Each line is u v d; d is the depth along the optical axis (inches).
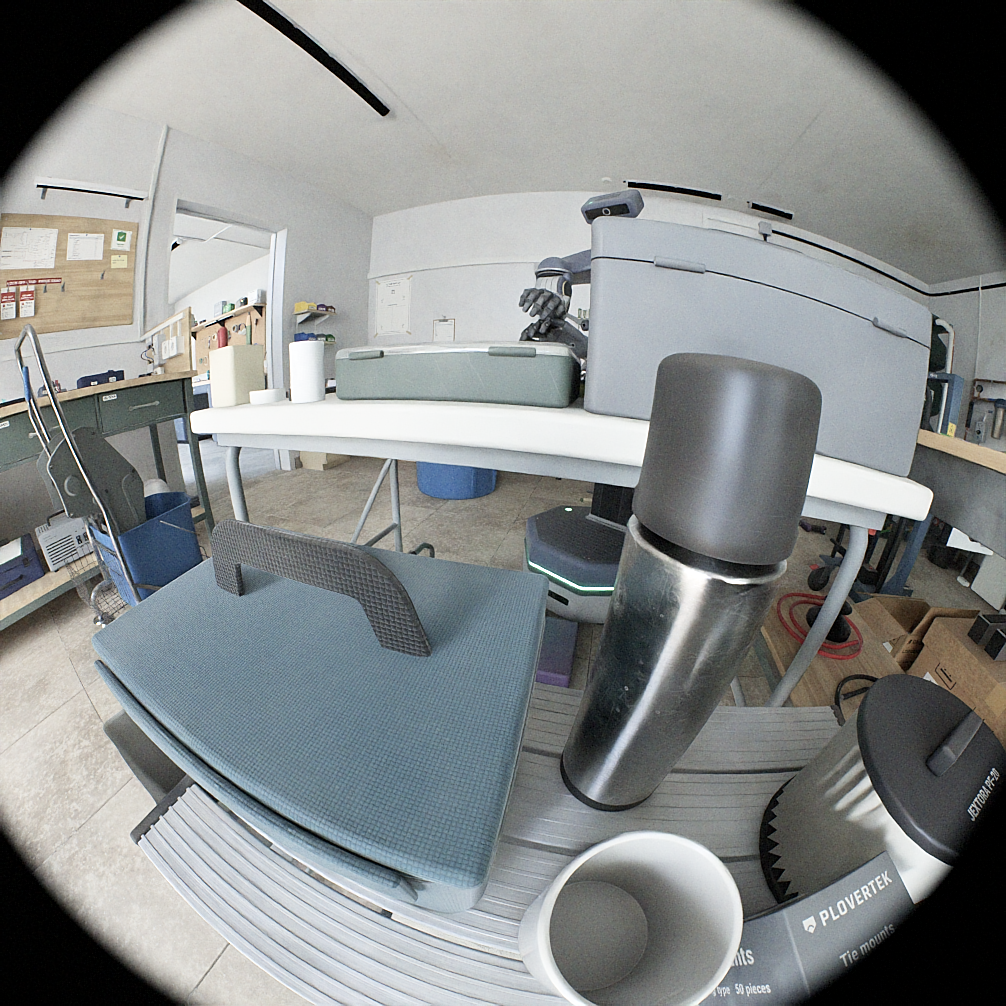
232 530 5.21
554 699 10.74
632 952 3.01
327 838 2.40
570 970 2.85
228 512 71.96
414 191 92.53
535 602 6.52
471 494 85.01
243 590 5.94
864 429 8.09
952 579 41.08
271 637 5.02
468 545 63.51
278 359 92.86
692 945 2.15
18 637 20.02
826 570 44.60
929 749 2.29
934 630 13.46
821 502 9.69
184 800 5.19
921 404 6.59
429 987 2.58
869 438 8.09
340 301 110.21
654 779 5.98
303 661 4.66
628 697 5.45
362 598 4.88
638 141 54.67
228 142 42.72
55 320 26.92
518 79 38.56
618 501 47.16
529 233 99.80
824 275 6.89
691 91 31.69
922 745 2.46
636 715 5.38
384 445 14.55
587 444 10.93
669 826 6.05
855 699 13.92
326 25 18.97
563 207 92.70
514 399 12.78
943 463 6.77
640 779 5.90
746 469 3.59
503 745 3.68
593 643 40.16
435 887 2.59
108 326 39.06
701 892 2.85
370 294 124.08
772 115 28.55
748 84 23.68
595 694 6.37
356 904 4.21
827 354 7.90
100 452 22.34
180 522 33.93
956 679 9.50
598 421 10.65
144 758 12.35
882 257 53.90
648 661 5.02
